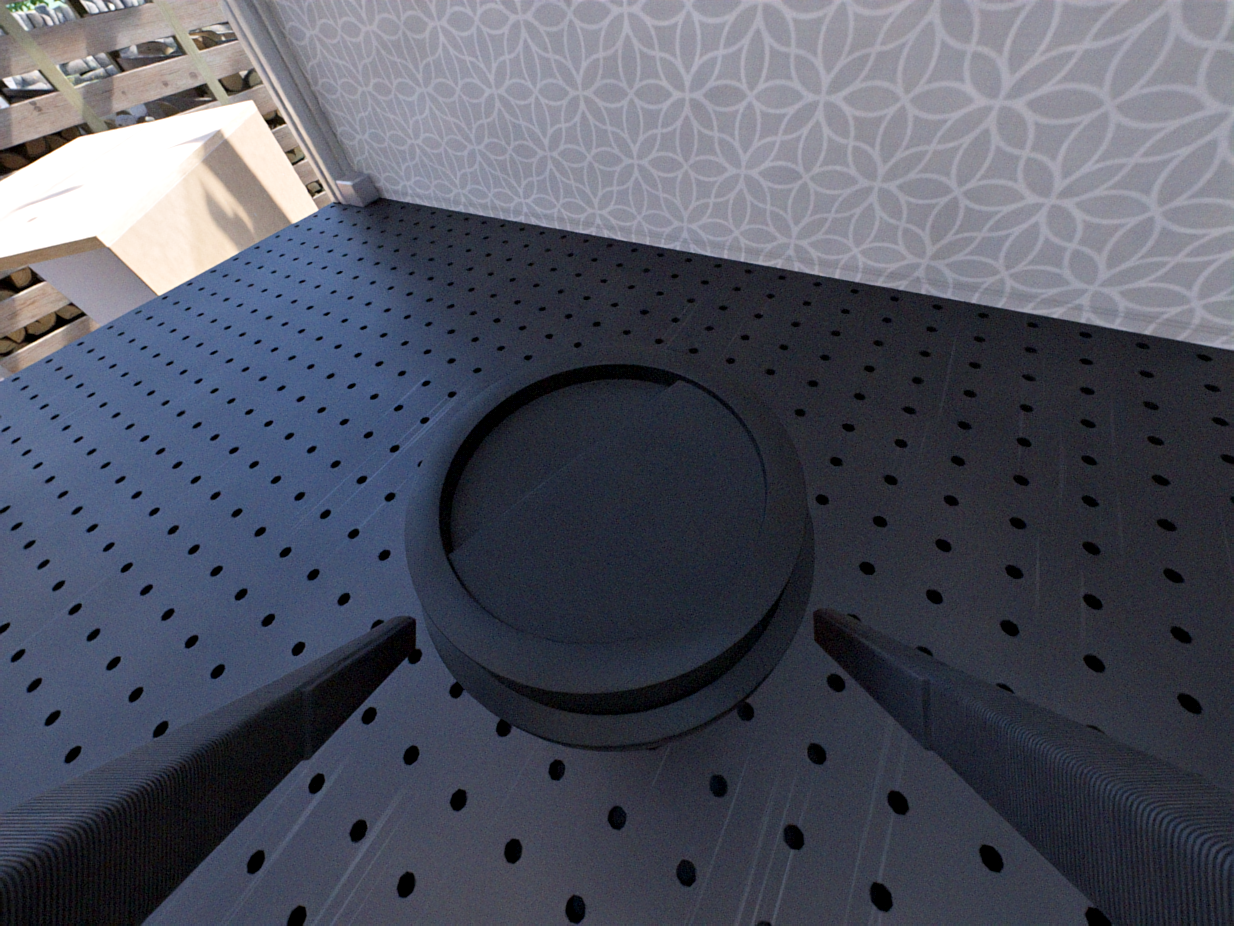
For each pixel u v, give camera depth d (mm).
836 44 233
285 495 253
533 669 65
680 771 153
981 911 125
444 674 182
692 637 65
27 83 4404
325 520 239
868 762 148
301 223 509
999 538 189
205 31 2247
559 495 86
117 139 937
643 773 154
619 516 81
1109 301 249
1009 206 243
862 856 134
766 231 322
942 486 208
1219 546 177
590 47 296
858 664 74
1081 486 199
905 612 176
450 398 288
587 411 104
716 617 66
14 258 571
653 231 371
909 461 218
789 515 75
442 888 141
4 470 298
